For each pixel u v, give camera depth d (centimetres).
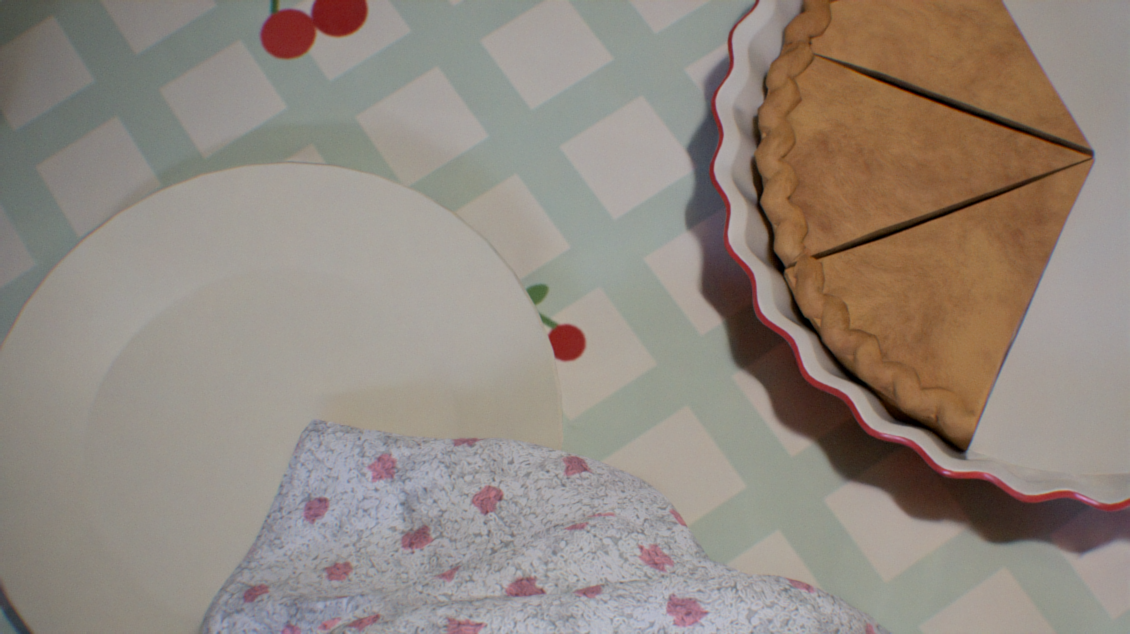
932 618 72.8
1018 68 75.6
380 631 63.0
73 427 76.1
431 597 65.0
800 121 74.9
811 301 72.3
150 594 73.9
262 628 70.9
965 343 72.0
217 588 74.0
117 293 77.4
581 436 75.7
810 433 75.3
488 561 65.5
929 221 74.6
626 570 65.1
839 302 72.2
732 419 75.6
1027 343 75.3
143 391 76.6
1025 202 73.8
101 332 77.1
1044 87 75.3
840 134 74.8
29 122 81.2
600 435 75.7
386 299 77.3
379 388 76.2
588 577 64.9
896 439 70.2
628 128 79.8
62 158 80.6
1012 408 74.5
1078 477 71.6
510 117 80.2
